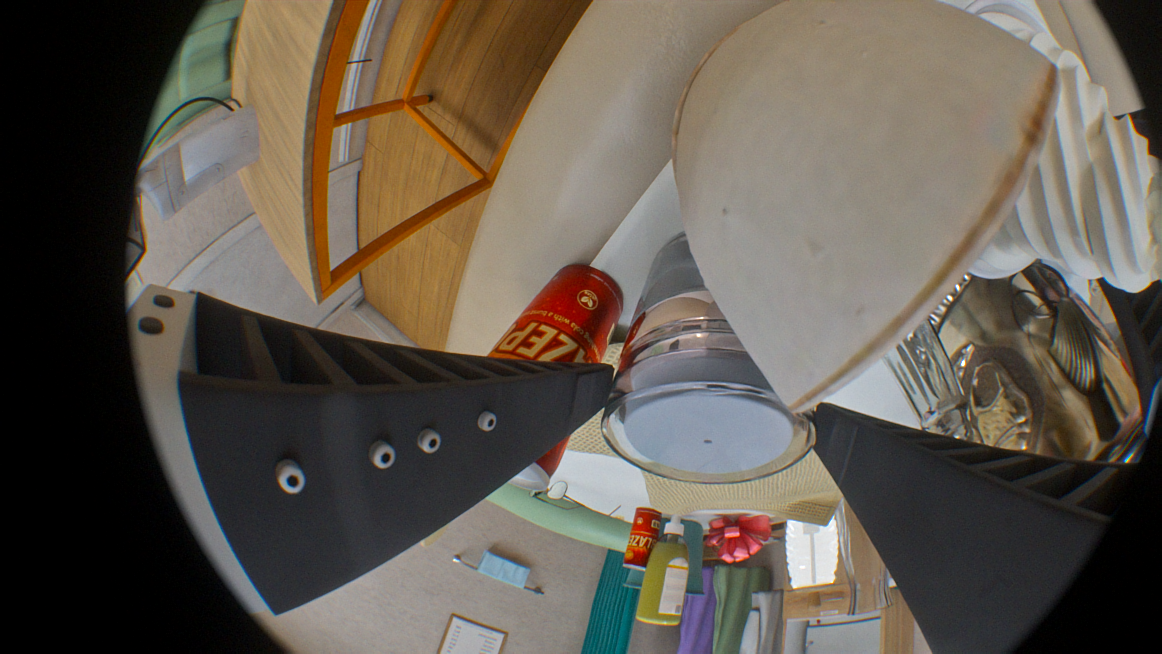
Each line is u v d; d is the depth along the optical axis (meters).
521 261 0.196
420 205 1.018
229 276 0.387
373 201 1.054
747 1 0.095
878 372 0.195
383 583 0.603
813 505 0.336
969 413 0.102
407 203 1.024
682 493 0.360
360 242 1.232
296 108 0.130
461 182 0.931
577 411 0.083
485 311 0.234
